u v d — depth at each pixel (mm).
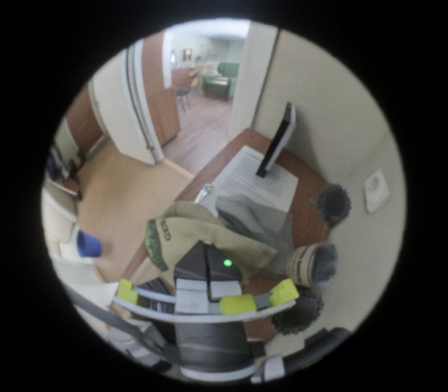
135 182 1098
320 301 99
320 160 289
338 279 125
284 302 70
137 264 175
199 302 67
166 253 160
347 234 172
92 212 876
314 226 241
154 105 752
